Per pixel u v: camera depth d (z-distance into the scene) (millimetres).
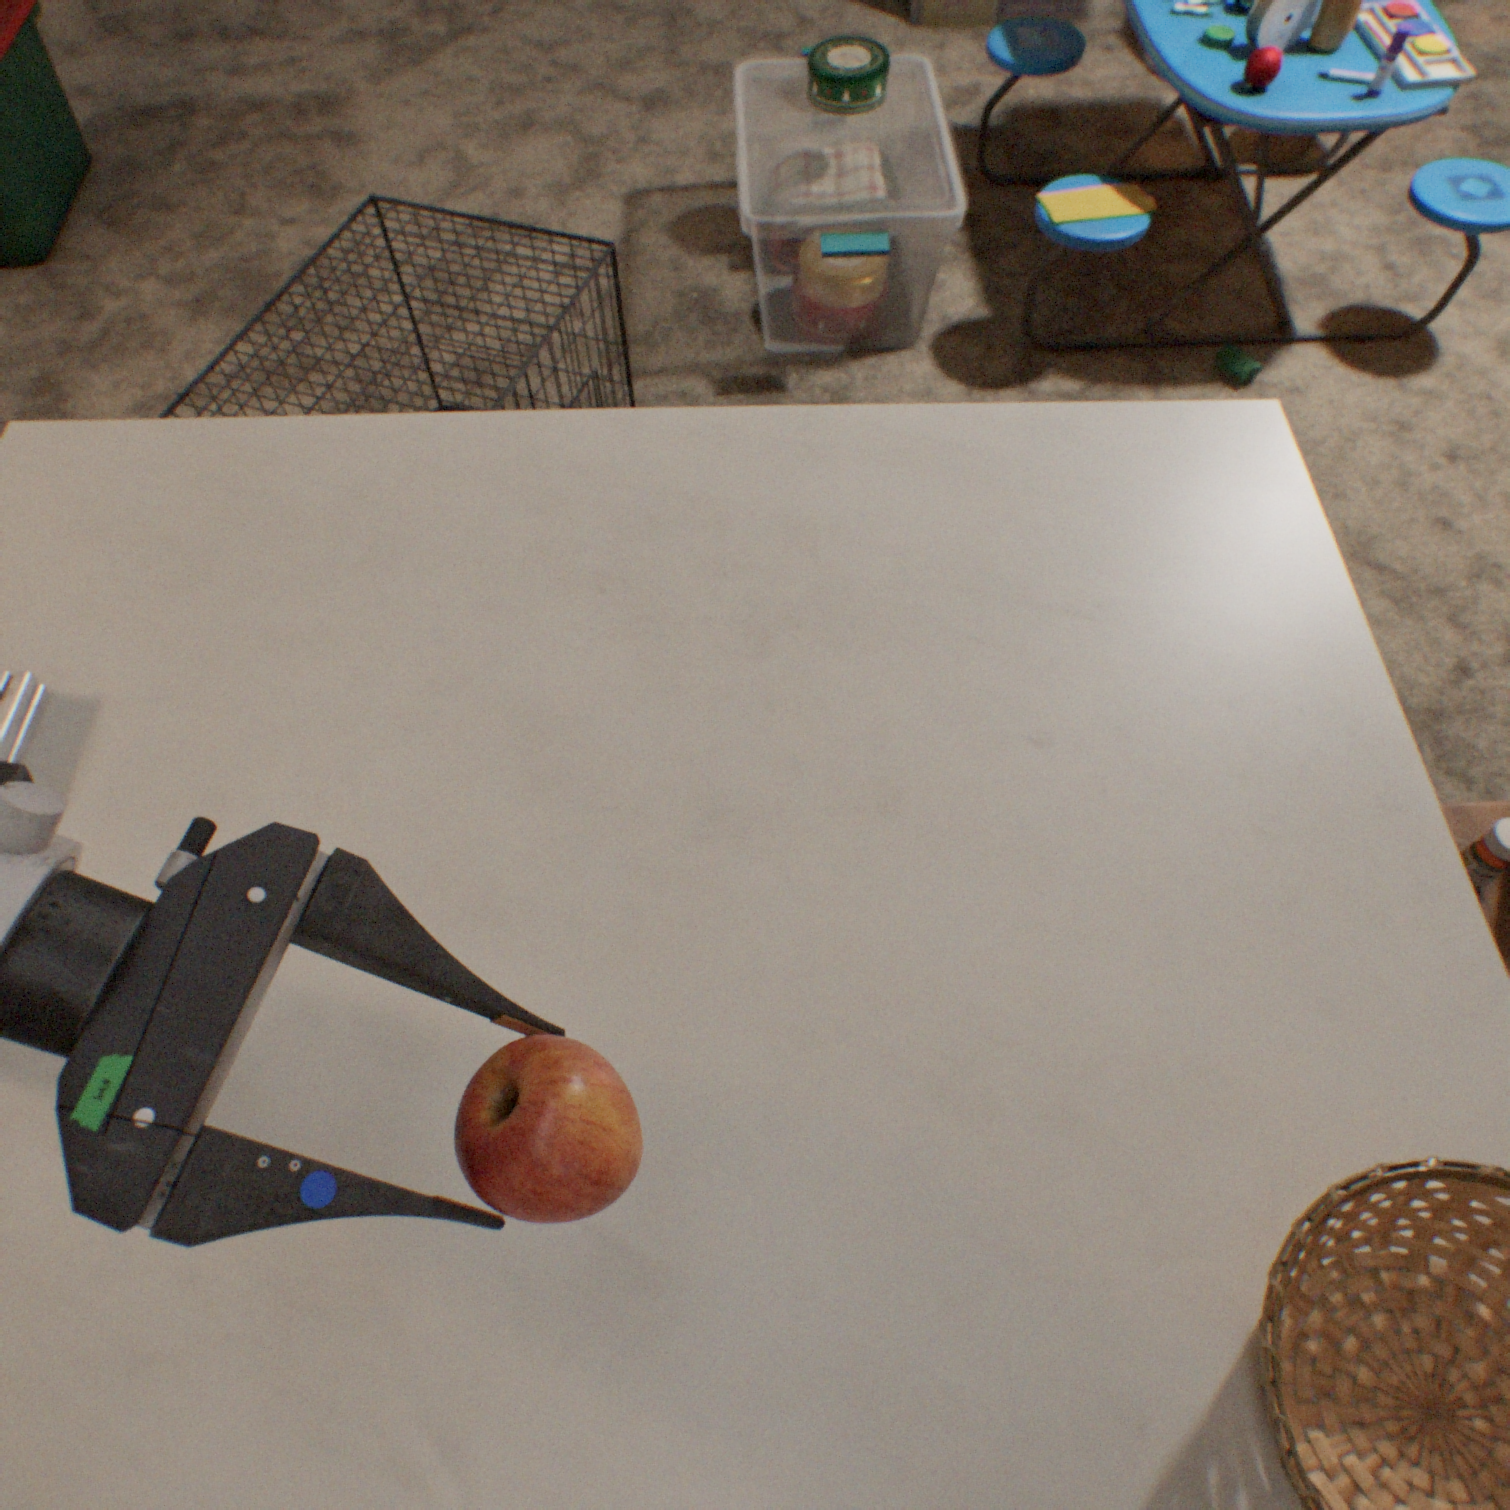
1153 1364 589
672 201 2554
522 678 852
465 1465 573
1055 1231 627
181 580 918
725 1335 603
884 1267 619
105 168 2700
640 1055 690
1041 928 728
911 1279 615
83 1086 316
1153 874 746
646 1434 579
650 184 2596
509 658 863
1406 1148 645
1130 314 2280
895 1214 634
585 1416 584
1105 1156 648
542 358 2256
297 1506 566
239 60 2980
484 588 903
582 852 768
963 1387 586
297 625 888
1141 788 783
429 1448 578
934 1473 565
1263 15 1788
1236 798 776
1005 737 810
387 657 867
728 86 2834
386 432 1010
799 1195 642
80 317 2379
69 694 857
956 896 742
